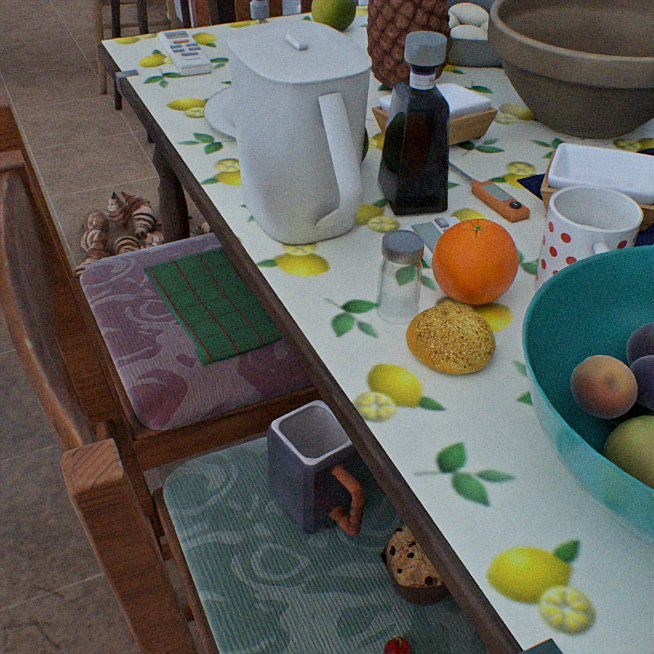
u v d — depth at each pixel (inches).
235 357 42.75
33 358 17.98
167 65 46.69
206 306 46.02
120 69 46.13
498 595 19.92
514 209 33.57
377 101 43.17
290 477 32.33
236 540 33.70
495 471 23.05
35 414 65.52
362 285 30.03
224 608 31.47
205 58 45.66
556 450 19.82
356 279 30.32
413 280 30.33
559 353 23.68
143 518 16.39
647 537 18.81
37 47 129.81
